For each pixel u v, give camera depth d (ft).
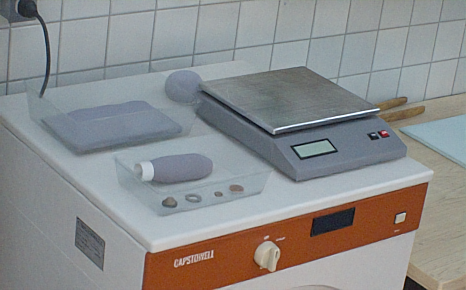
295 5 8.331
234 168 6.204
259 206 5.835
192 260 5.601
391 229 6.521
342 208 6.160
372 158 6.413
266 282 6.056
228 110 6.506
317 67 8.748
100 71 7.487
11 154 6.442
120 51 7.521
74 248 6.007
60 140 6.240
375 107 6.682
